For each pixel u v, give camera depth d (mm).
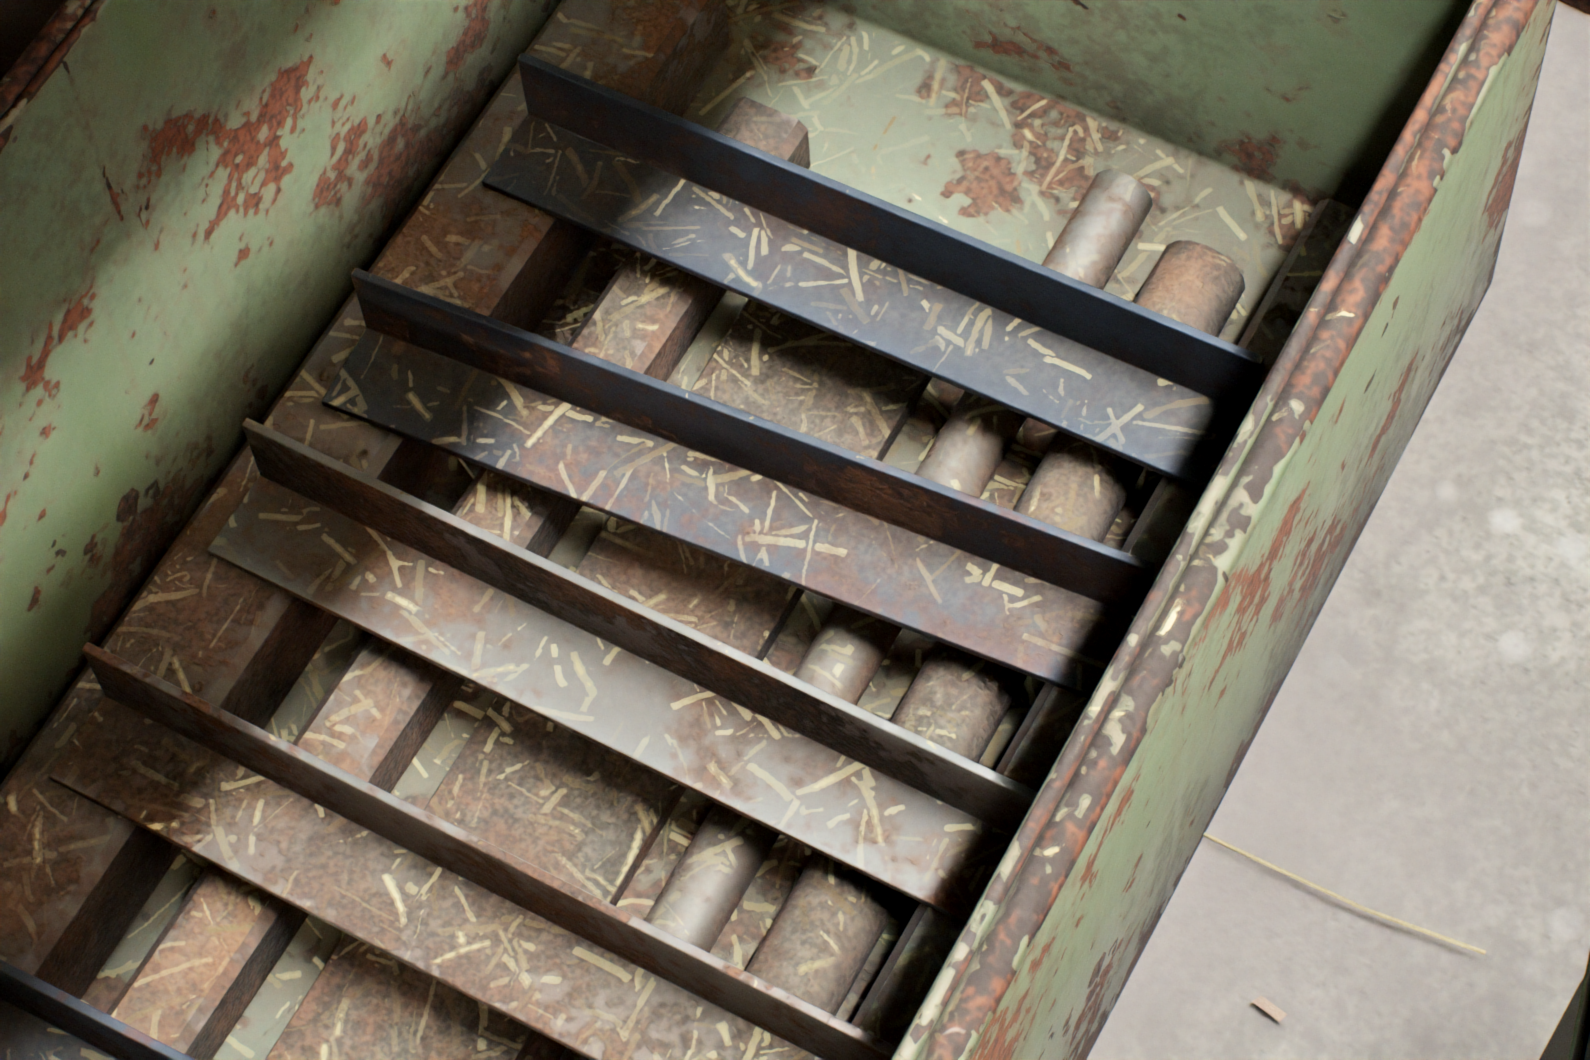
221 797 893
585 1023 856
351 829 886
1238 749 913
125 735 903
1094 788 693
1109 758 696
